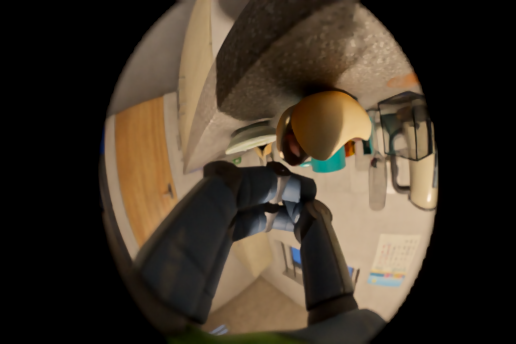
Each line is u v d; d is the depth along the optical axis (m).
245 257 1.182
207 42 0.158
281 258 1.309
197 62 0.222
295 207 0.075
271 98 0.091
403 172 0.303
